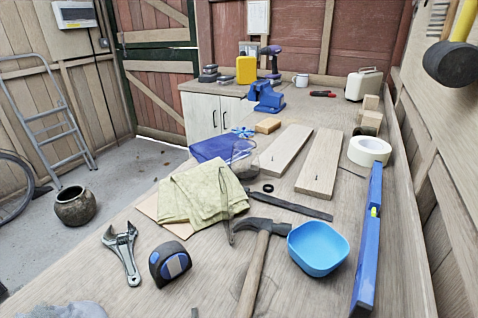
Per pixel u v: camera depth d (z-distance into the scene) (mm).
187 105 1758
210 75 1701
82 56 2236
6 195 1901
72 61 2126
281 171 656
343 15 1386
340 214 530
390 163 712
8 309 345
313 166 673
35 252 1474
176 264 383
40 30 1857
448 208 325
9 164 1879
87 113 2432
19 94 1836
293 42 1611
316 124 993
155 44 2183
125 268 409
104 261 432
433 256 416
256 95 1163
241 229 501
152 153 2661
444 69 274
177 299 370
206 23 1807
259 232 471
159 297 372
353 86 1212
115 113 2750
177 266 387
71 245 1533
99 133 2617
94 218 1765
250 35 1701
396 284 375
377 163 618
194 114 1766
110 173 2319
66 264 424
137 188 2097
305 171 652
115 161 2526
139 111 2794
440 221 426
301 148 802
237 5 1671
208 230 502
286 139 828
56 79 2073
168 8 1936
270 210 551
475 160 256
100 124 2603
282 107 1161
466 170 272
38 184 2090
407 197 476
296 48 1621
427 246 453
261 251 427
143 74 2476
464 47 254
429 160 437
